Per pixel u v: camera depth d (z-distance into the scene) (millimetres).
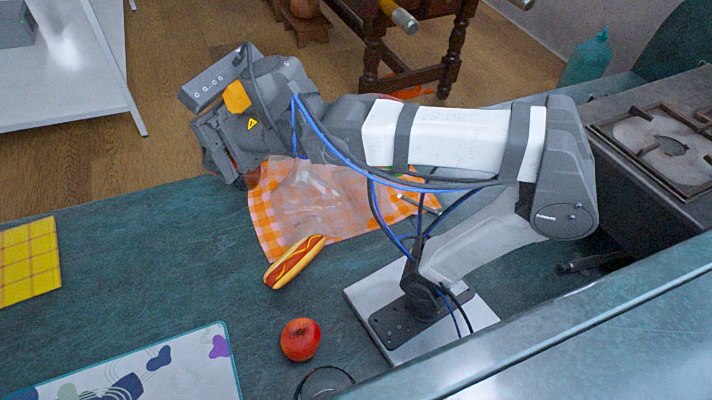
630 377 259
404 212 873
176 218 843
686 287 304
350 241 827
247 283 754
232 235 822
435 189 388
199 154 2116
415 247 623
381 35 1949
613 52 2585
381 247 821
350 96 475
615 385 255
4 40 2228
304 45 2848
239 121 527
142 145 2138
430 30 3125
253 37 2924
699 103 822
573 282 790
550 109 395
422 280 594
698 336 279
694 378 260
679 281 308
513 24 3261
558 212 402
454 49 2267
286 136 482
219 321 702
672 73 1211
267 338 688
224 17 3097
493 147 396
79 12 2574
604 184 734
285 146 475
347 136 439
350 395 243
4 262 748
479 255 526
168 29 2938
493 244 501
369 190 491
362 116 458
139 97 2403
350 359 672
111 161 2051
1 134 2140
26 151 2068
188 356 661
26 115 1906
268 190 889
